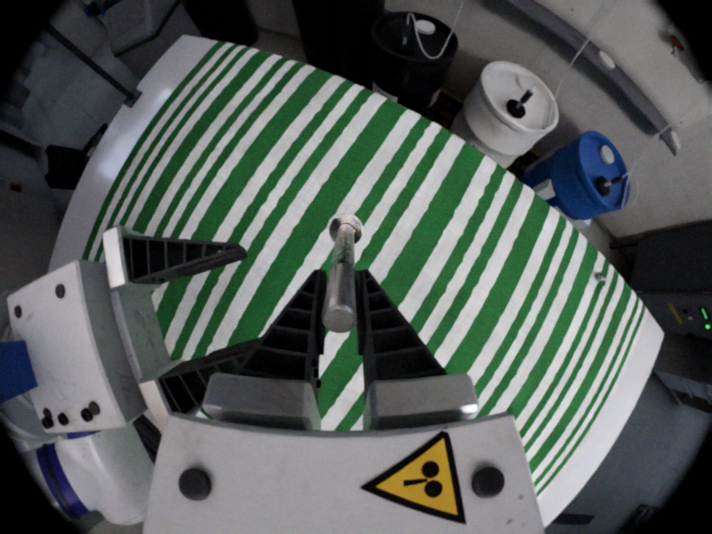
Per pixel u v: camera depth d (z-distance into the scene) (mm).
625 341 445
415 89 805
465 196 475
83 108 1405
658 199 728
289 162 485
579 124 827
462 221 473
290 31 1304
